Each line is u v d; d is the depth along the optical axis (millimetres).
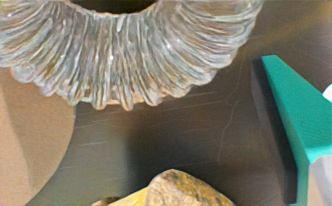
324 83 211
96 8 192
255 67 124
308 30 197
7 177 236
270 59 124
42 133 221
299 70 208
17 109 214
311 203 90
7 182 238
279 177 107
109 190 247
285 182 103
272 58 125
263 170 239
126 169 239
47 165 231
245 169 239
